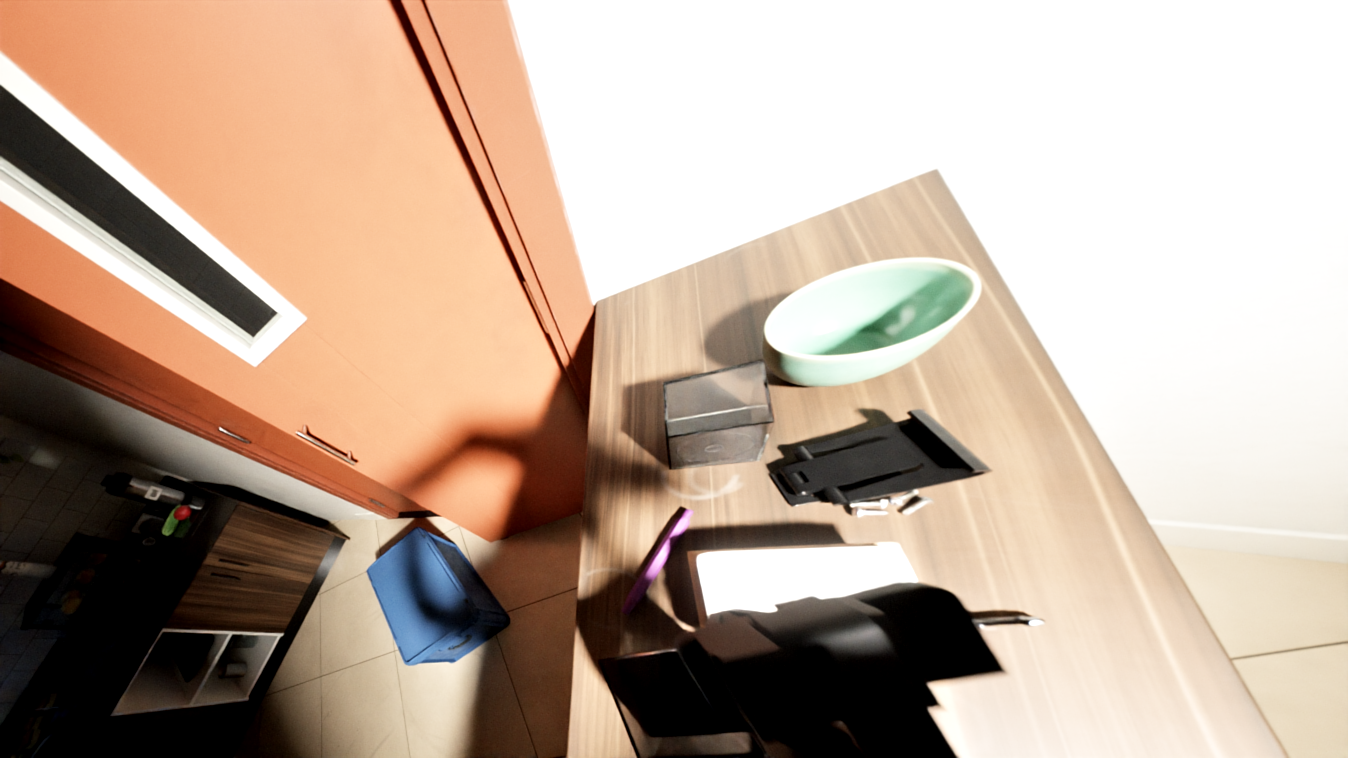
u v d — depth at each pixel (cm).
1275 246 32.5
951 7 26.8
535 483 119.7
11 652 169.7
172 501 177.6
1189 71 26.3
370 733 161.6
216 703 192.0
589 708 32.3
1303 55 24.4
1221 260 34.4
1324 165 28.0
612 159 38.4
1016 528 22.9
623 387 44.9
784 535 29.5
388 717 159.7
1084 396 50.5
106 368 105.5
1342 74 24.6
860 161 35.5
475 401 81.0
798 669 7.8
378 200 45.8
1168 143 29.3
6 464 155.7
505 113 35.4
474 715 137.7
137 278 50.0
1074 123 29.9
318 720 183.2
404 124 39.9
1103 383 48.1
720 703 9.6
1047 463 23.3
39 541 168.4
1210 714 17.3
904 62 29.5
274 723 201.6
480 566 165.8
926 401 28.0
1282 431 46.4
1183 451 53.2
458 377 74.0
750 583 27.6
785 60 30.3
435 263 53.5
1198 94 27.0
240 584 187.2
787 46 29.6
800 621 7.4
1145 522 20.5
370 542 221.5
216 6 31.8
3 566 141.5
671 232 44.3
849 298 30.8
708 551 29.2
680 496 35.5
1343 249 31.4
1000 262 39.8
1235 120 27.5
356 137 40.4
